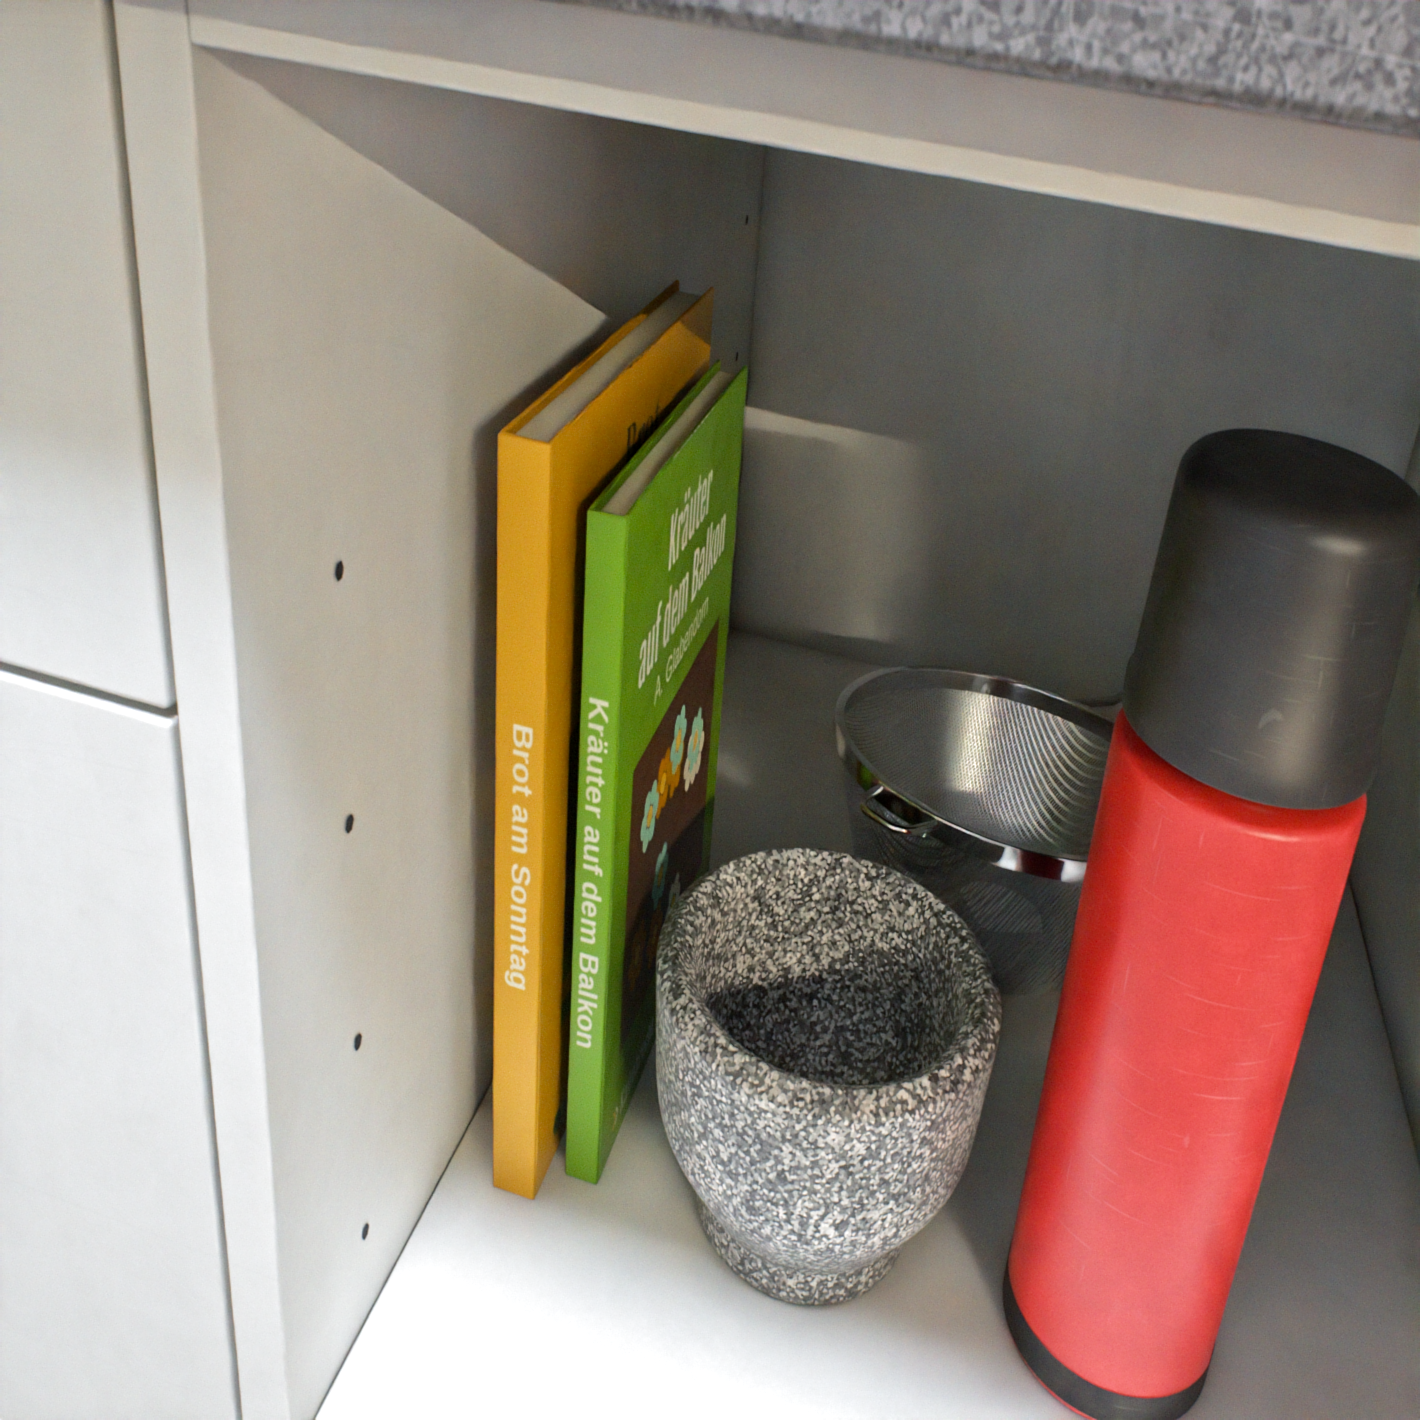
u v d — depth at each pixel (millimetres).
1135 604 830
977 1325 488
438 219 390
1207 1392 476
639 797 490
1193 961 390
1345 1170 569
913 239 791
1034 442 812
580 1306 477
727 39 242
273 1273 395
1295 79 185
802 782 765
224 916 350
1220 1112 406
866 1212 444
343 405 353
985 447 821
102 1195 404
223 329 296
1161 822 385
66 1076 389
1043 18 191
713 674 588
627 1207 514
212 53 278
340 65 263
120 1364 431
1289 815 375
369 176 348
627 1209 513
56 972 375
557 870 474
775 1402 455
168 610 326
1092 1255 439
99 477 313
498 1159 508
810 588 885
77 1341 433
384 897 427
